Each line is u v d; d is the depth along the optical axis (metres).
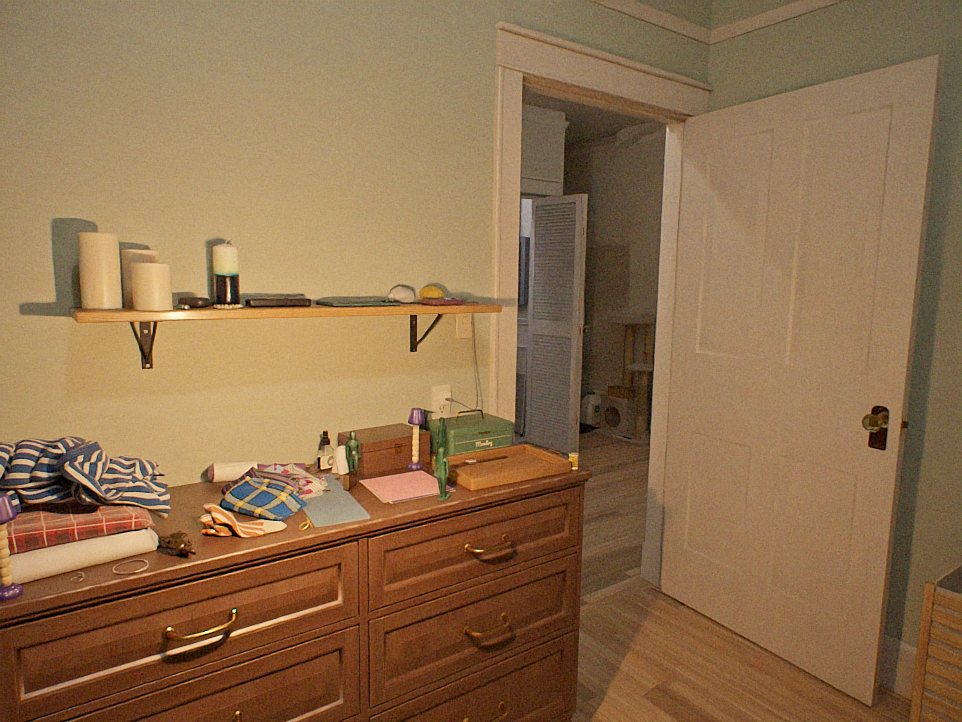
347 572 1.357
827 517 2.162
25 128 1.339
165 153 1.496
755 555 2.407
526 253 5.378
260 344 1.677
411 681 1.489
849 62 2.169
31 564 1.074
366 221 1.811
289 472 1.577
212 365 1.612
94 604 1.092
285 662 1.298
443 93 1.908
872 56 2.111
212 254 1.582
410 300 1.817
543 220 5.035
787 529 2.290
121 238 1.464
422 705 1.516
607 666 2.287
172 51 1.481
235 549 1.210
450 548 1.512
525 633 1.689
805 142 2.158
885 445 1.985
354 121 1.756
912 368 2.074
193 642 1.194
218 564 1.180
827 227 2.107
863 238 2.012
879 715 2.050
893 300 1.946
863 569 2.068
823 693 2.155
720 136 2.434
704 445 2.581
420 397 1.984
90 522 1.146
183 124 1.511
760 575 2.393
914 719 1.763
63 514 1.211
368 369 1.868
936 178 1.987
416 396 1.975
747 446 2.413
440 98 1.904
